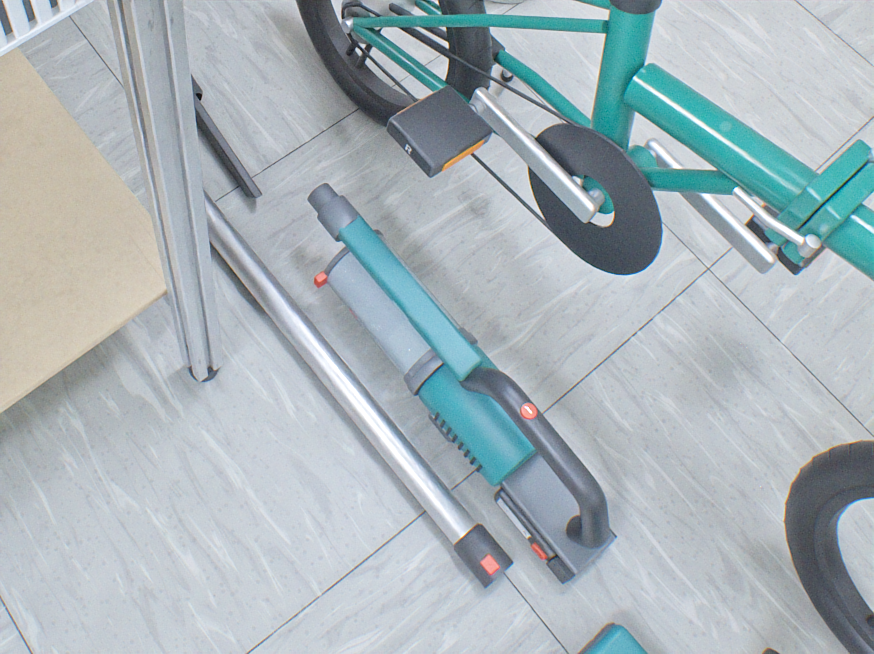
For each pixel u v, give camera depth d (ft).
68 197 3.482
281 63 4.715
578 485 3.149
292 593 3.448
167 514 3.597
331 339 3.979
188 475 3.677
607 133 3.288
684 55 4.759
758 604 3.411
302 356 3.870
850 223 2.648
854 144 2.780
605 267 3.415
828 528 3.173
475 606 3.423
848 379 3.871
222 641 3.357
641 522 3.578
